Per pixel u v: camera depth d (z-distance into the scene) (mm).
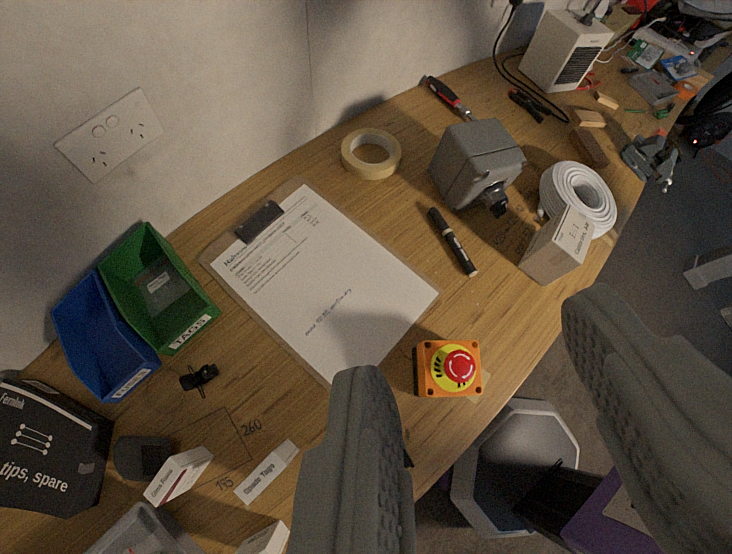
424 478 374
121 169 307
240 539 327
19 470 275
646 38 902
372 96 554
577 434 1117
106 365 376
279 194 489
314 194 493
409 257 474
